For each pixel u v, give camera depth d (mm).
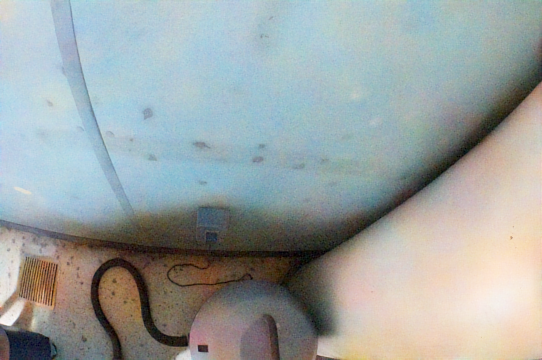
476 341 220
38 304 536
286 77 280
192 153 380
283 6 206
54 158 338
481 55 252
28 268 588
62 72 214
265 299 507
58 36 176
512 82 289
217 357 399
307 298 687
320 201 578
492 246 221
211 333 438
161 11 192
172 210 546
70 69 214
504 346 183
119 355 560
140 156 369
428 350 298
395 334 357
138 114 296
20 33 152
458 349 248
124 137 327
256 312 472
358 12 214
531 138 199
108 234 669
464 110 348
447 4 197
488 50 243
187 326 735
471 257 247
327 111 334
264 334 438
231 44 236
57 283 621
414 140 409
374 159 449
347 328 486
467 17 207
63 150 326
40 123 267
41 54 185
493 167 256
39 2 137
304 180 486
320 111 333
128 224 604
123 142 336
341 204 608
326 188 525
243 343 416
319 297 619
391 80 293
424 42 243
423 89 307
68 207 498
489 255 222
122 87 256
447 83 297
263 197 529
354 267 516
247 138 365
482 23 210
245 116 327
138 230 642
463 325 238
